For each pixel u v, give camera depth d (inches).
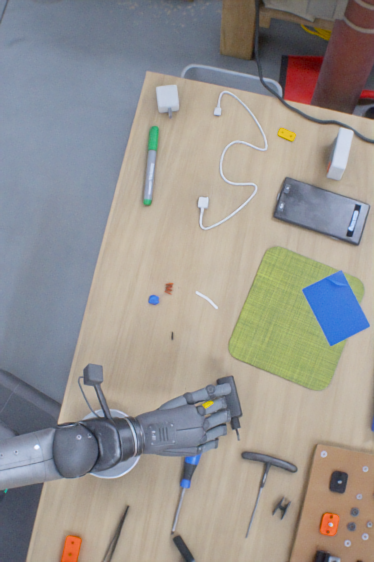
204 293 60.61
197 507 57.96
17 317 95.53
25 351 94.81
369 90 97.27
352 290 60.49
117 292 60.65
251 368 59.65
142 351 59.90
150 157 61.86
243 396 59.31
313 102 72.18
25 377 94.33
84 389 59.45
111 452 50.58
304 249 61.14
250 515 57.84
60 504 58.03
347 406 59.14
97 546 57.50
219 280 60.77
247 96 63.24
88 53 101.21
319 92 69.30
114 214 61.66
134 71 100.73
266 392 59.35
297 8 89.06
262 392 59.35
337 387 59.38
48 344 94.97
